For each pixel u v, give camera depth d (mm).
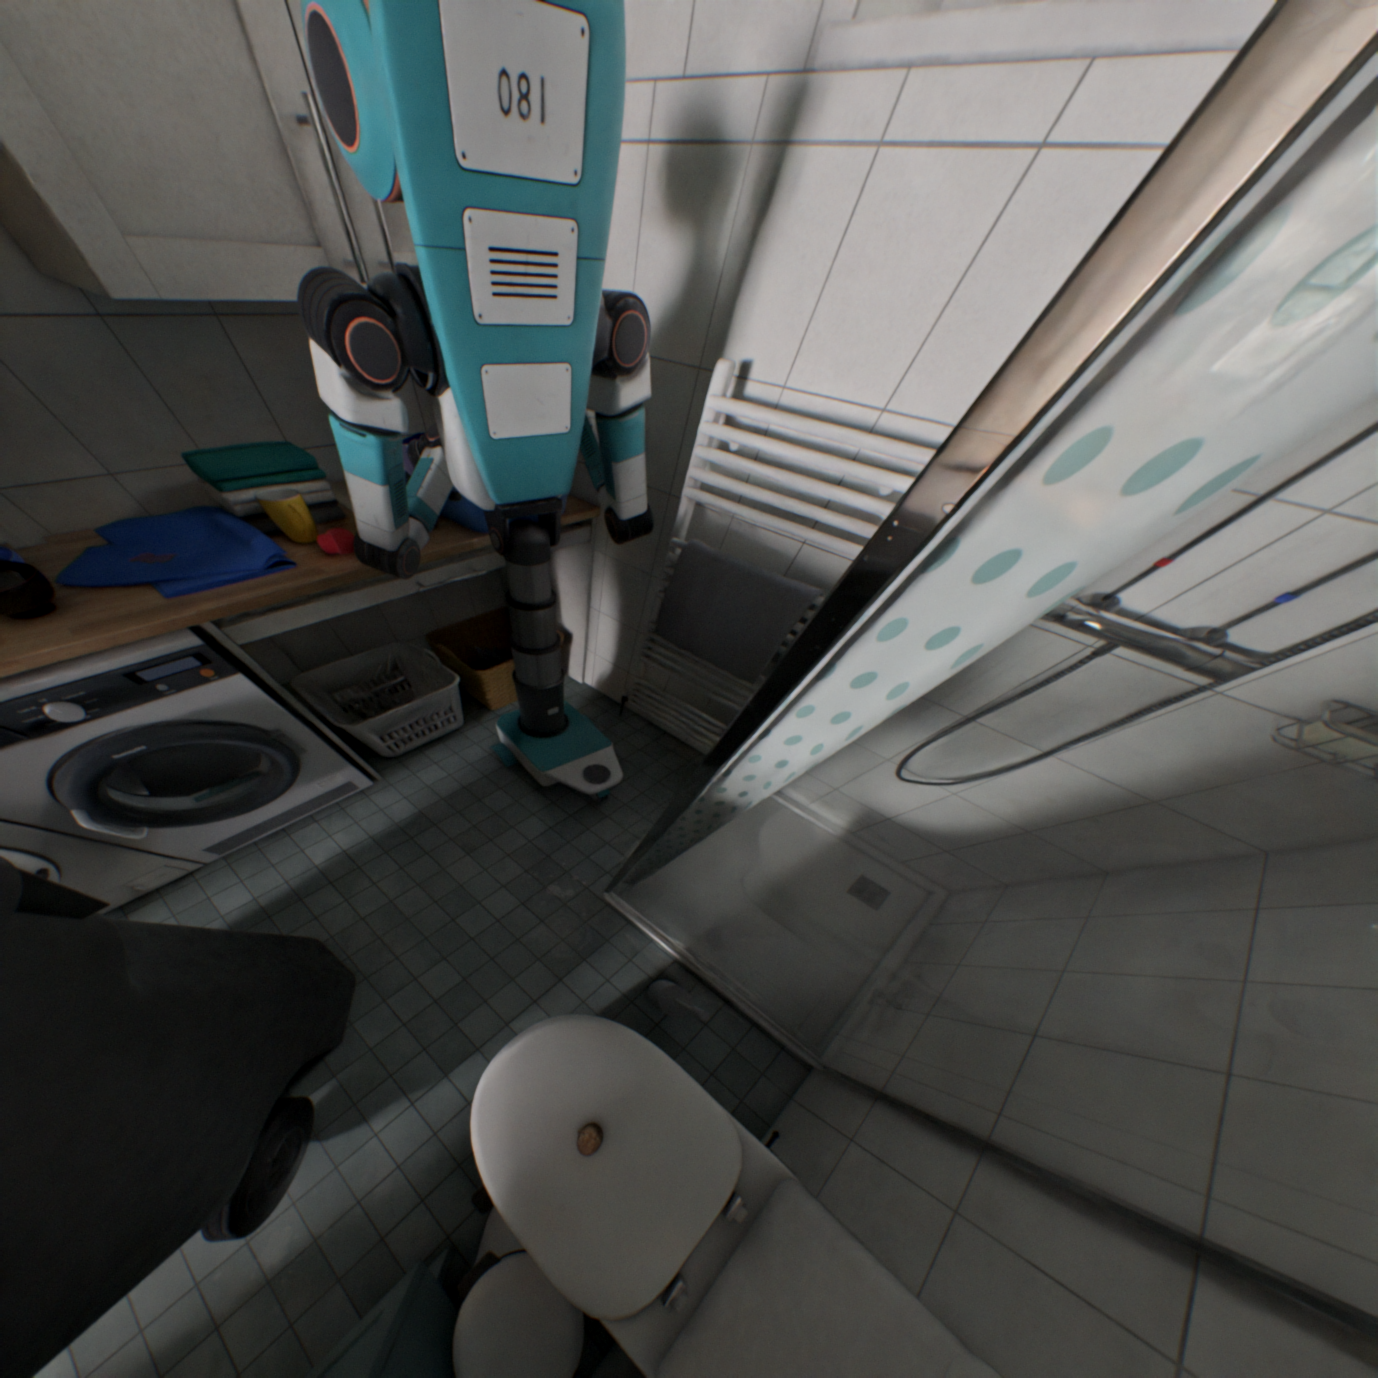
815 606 967
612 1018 1128
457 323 479
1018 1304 487
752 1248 597
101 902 478
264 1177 784
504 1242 733
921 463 619
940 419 631
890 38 449
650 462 976
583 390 604
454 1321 731
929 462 136
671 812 486
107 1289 488
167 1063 558
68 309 703
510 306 487
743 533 954
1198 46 367
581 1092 691
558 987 1166
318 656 1499
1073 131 428
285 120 532
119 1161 495
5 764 754
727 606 1007
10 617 706
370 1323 706
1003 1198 582
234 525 862
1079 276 97
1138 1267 450
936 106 464
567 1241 590
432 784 1553
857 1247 513
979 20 415
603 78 378
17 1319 399
